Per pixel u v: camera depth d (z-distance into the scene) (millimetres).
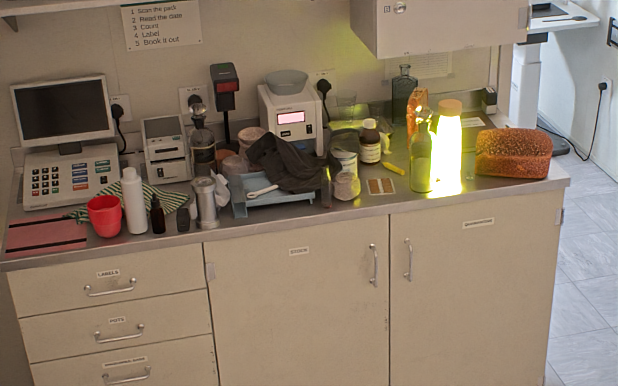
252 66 2543
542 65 4770
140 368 2316
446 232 2330
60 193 2298
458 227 2331
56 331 2204
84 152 2440
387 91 2678
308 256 2268
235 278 2249
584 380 2973
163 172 2350
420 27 2302
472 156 2451
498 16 2338
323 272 2302
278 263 2257
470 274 2415
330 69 2596
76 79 2358
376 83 2657
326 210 2221
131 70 2468
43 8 2066
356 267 2318
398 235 2300
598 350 3106
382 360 2491
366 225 2263
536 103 4474
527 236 2398
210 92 2552
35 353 2221
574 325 3234
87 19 2375
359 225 2258
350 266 2312
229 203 2272
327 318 2376
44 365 2244
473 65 2702
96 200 2145
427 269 2374
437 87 2710
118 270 2161
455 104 2284
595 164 4334
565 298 3382
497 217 2345
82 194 2296
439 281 2403
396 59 2632
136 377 2281
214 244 2188
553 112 4723
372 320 2414
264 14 2478
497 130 2343
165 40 2445
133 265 2164
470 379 2603
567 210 3959
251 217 2205
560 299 3377
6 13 2052
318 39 2549
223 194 2262
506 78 2735
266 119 2423
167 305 2242
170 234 2148
